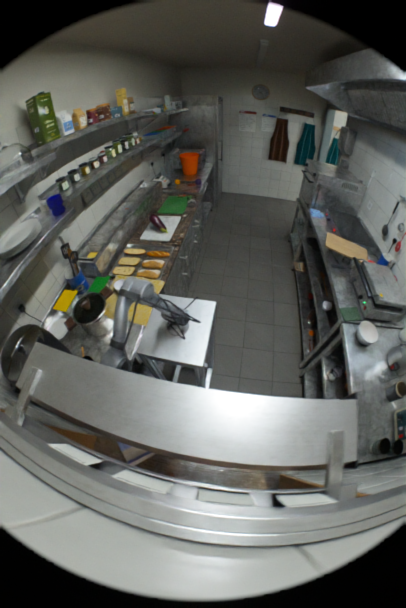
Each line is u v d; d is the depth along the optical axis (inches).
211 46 44.20
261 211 140.57
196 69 86.30
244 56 56.28
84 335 44.40
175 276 63.66
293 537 3.64
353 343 40.38
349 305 46.89
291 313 87.30
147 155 78.39
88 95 37.78
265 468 10.30
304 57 41.81
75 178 39.90
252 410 11.68
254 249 113.89
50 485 5.06
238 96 98.74
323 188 69.19
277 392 67.19
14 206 30.85
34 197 35.55
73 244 53.09
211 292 95.92
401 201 43.83
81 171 42.64
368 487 9.41
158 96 75.91
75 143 41.98
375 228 60.97
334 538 3.40
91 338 43.92
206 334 38.11
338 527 3.47
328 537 3.29
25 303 38.78
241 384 69.99
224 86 94.46
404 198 41.91
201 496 7.60
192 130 100.58
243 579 1.98
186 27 26.15
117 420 11.38
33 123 23.91
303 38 24.70
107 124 39.77
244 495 8.18
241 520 4.38
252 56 54.81
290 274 101.57
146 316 47.20
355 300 47.77
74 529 2.92
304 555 2.83
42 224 34.00
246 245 116.18
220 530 4.17
